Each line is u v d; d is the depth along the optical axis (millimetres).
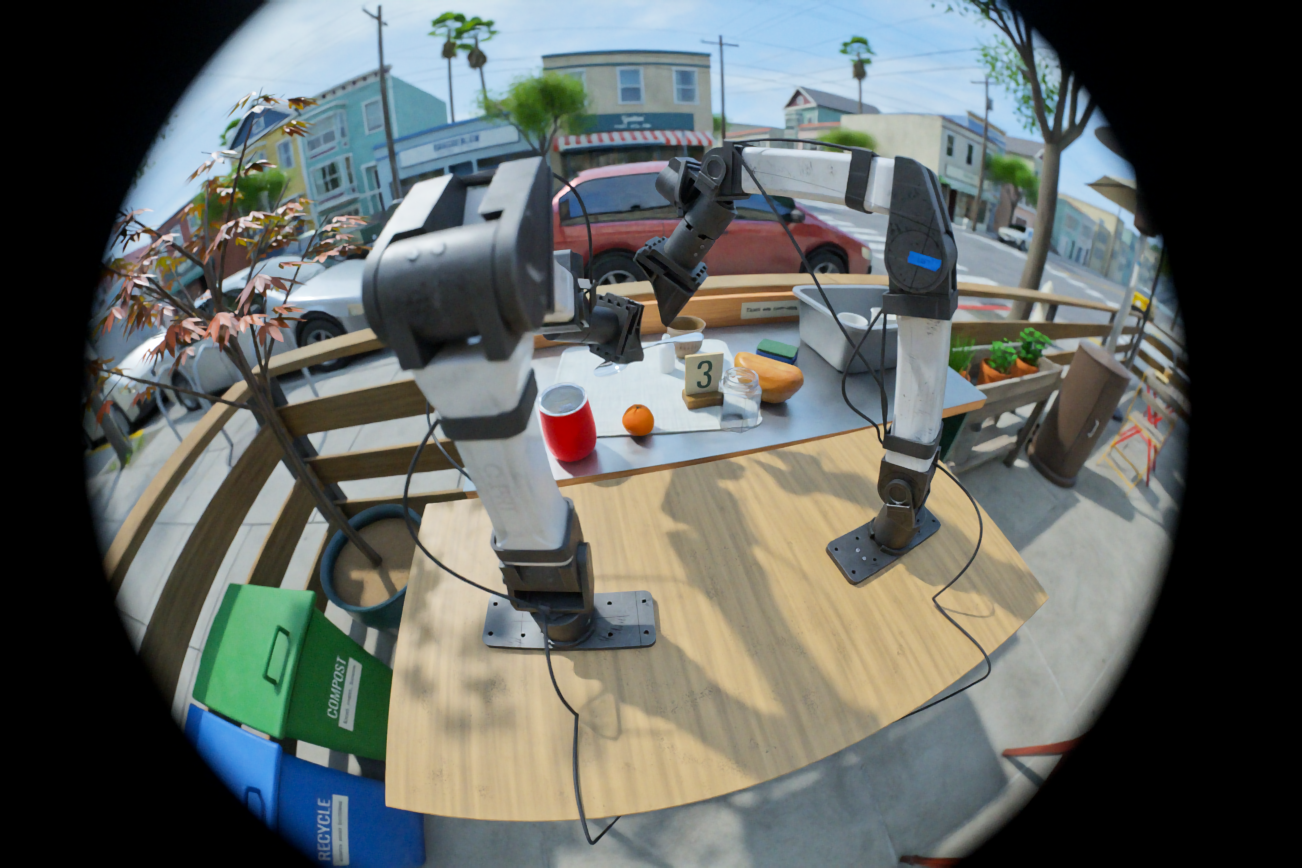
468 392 196
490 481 237
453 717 291
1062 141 1615
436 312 165
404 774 226
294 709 395
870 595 382
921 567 397
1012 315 3171
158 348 269
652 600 405
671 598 416
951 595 352
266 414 601
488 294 161
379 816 429
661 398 767
